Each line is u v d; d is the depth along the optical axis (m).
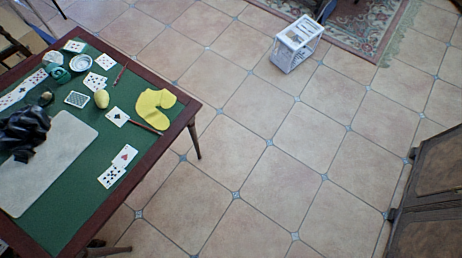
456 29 2.374
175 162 1.707
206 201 1.604
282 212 1.593
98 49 1.186
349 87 2.038
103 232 1.502
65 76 1.074
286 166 1.726
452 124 1.925
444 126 1.916
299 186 1.670
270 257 1.480
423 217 1.297
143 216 1.550
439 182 1.328
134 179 0.927
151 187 1.628
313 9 2.402
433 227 1.192
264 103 1.938
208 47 2.160
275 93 1.982
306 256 1.490
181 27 2.250
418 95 2.031
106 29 2.203
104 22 2.238
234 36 2.228
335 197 1.648
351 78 2.079
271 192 1.645
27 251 0.816
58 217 0.862
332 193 1.658
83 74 1.120
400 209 1.510
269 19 2.339
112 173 0.934
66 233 0.842
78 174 0.927
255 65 2.097
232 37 2.222
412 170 1.629
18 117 0.930
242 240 1.513
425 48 2.258
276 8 2.383
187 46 2.156
